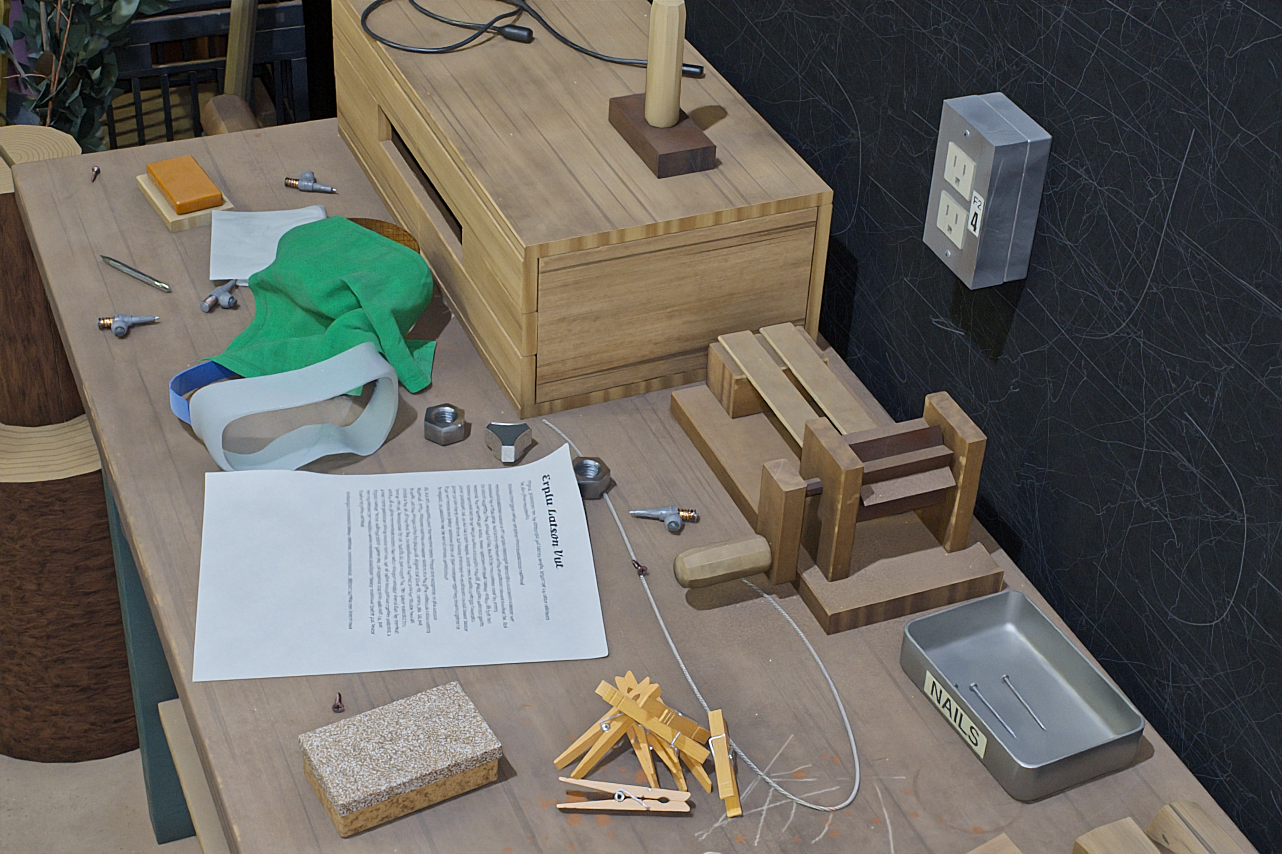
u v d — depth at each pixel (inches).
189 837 92.98
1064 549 58.09
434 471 61.21
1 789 94.81
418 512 59.55
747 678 54.61
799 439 59.11
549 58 69.63
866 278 66.36
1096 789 51.91
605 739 51.37
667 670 54.71
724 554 55.82
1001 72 56.31
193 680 53.52
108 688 94.42
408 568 57.52
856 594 56.34
